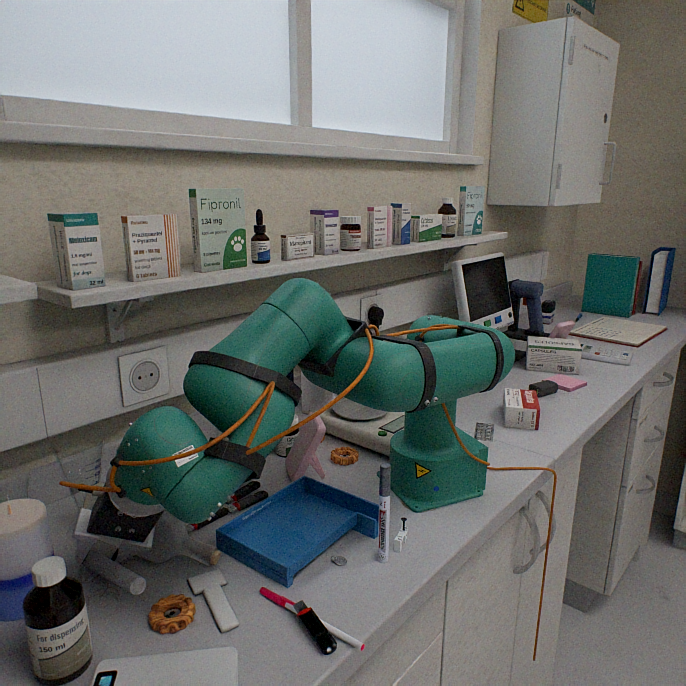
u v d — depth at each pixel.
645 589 1.983
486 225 1.816
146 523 0.641
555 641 1.370
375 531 0.781
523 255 1.992
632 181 2.258
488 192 1.775
